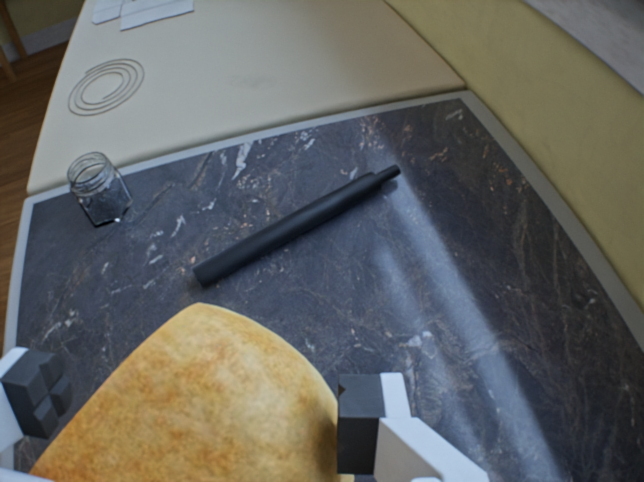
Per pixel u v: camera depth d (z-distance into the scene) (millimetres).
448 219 436
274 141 517
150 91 608
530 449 299
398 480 82
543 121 459
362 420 86
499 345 353
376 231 431
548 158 469
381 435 85
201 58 655
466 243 417
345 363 352
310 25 701
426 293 387
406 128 522
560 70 405
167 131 546
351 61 623
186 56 663
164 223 450
